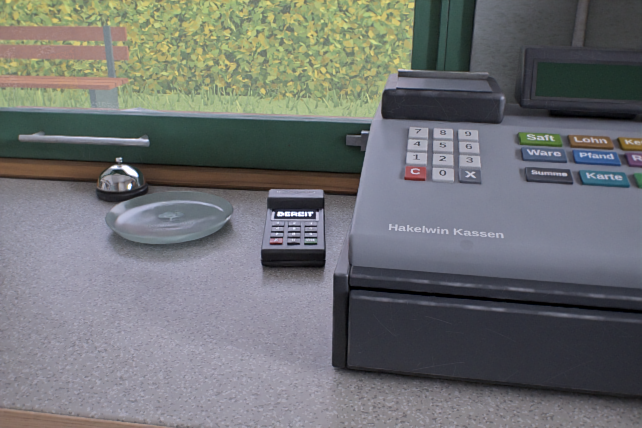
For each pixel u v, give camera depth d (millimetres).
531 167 608
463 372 532
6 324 644
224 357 593
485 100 682
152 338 623
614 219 542
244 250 820
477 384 556
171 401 531
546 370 517
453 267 530
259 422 508
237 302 692
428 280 521
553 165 615
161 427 504
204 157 1082
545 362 515
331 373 570
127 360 587
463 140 658
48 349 602
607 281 510
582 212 552
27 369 572
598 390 516
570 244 517
